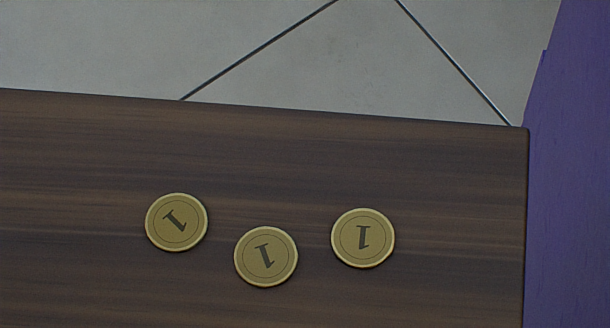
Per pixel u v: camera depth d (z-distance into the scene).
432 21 1.611
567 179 0.808
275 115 0.534
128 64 1.602
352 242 0.508
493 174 0.520
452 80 1.575
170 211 0.516
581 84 0.777
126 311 0.501
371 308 0.498
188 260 0.509
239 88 1.581
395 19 1.614
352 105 1.566
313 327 0.495
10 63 1.610
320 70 1.587
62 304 0.503
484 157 0.523
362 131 0.530
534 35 1.597
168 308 0.501
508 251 0.505
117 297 0.504
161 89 1.585
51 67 1.604
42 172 0.528
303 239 0.511
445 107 1.560
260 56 1.599
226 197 0.520
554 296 0.821
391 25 1.611
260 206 0.518
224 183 0.522
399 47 1.597
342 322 0.496
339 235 0.509
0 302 0.504
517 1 1.619
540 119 0.989
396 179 0.520
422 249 0.507
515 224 0.510
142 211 0.519
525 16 1.609
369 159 0.524
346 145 0.527
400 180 0.520
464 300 0.498
